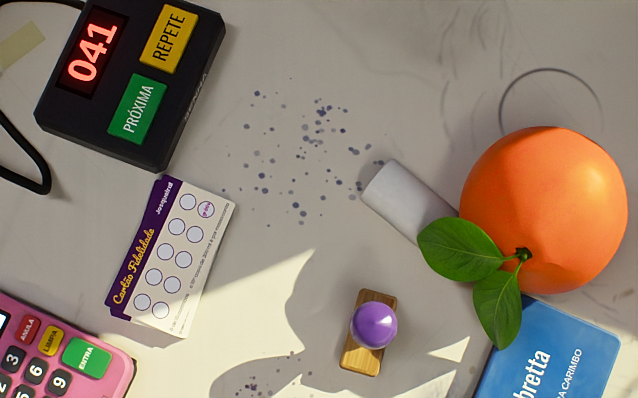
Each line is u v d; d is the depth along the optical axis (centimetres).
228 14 65.6
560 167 53.5
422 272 61.7
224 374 60.2
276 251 61.9
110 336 60.6
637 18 65.8
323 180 63.0
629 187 63.1
